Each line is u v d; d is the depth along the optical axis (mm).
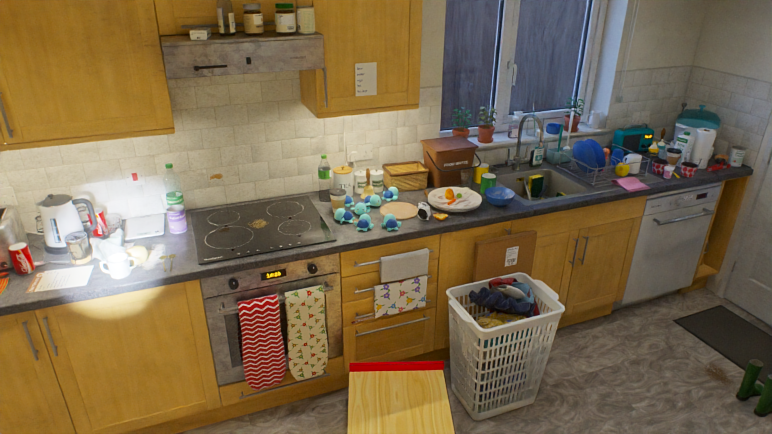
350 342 2643
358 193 2872
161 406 2395
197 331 2301
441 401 2363
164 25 2028
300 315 2365
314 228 2494
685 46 3458
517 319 2603
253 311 2267
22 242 2128
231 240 2385
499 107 3306
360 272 2492
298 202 2749
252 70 2053
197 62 1969
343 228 2510
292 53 2082
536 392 2723
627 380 2902
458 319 2555
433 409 2321
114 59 2017
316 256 2345
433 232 2529
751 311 3427
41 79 1955
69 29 1924
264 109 2614
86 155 2402
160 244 2360
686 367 2994
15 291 2026
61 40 1929
